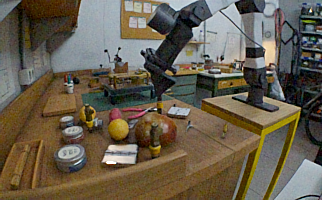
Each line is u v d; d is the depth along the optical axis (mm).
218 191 396
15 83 445
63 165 257
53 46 1214
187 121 504
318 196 285
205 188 356
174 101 702
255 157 458
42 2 451
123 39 1672
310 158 1514
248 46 540
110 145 346
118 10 1559
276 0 1934
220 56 2468
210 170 308
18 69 483
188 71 1594
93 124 427
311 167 449
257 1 449
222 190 407
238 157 358
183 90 1648
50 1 464
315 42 2218
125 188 213
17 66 472
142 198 235
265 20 2170
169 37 418
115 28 1598
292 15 2760
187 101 1710
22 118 426
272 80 2134
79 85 1026
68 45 1403
